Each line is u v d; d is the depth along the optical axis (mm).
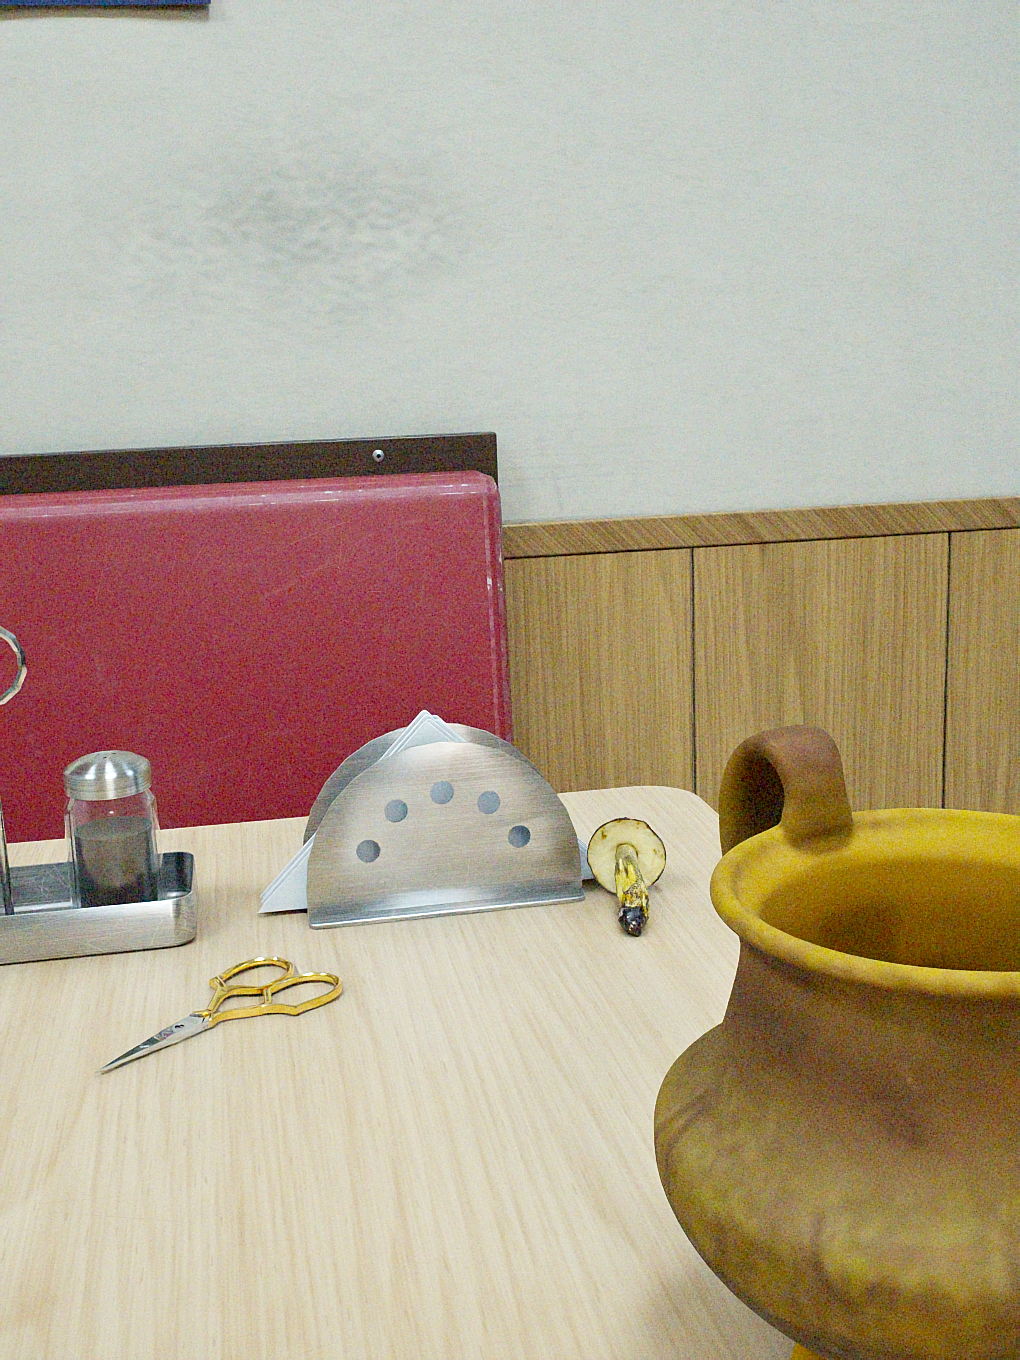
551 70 1197
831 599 1331
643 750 1325
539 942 611
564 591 1281
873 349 1298
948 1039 270
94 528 1125
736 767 358
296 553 1157
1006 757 1399
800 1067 287
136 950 618
